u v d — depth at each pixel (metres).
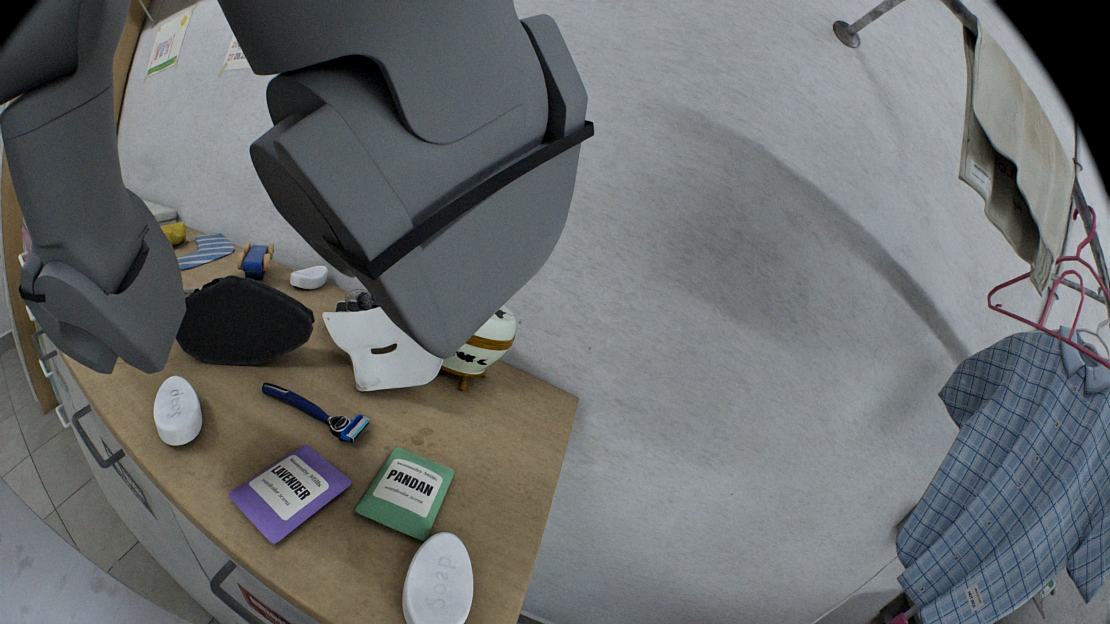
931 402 0.434
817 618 0.782
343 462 0.344
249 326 0.365
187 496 0.235
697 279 0.508
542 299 0.594
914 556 0.368
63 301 0.089
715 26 0.291
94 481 0.747
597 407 0.662
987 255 0.253
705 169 0.423
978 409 0.292
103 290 0.109
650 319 0.561
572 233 0.528
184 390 0.286
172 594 0.692
